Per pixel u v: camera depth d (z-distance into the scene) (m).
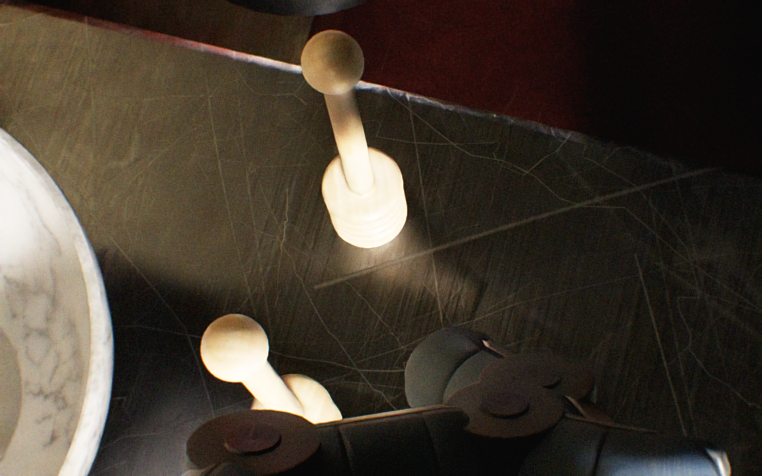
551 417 0.176
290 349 0.350
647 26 1.285
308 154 0.365
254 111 0.369
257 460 0.167
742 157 1.244
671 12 1.287
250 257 0.358
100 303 0.289
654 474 0.167
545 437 0.174
